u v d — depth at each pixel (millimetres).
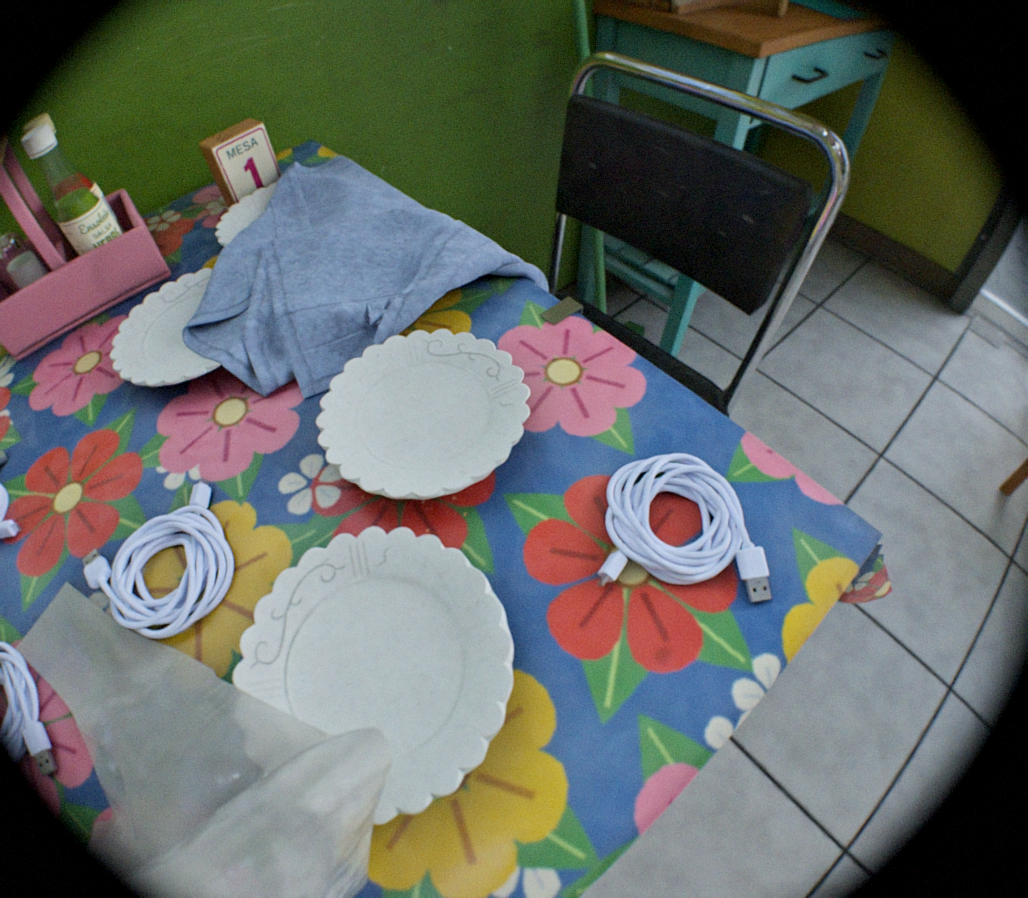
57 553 322
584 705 257
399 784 223
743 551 286
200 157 666
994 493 1093
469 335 384
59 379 423
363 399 364
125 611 282
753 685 256
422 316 437
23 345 438
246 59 622
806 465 1178
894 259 1588
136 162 614
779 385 1324
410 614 278
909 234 1508
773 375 1345
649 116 577
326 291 416
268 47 629
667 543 306
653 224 645
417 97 823
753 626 274
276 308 404
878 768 799
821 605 277
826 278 1574
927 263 1502
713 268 607
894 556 1030
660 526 312
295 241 459
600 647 273
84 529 332
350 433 344
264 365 392
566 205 727
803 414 1265
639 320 1494
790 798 793
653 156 593
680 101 920
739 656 265
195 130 639
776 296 585
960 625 927
